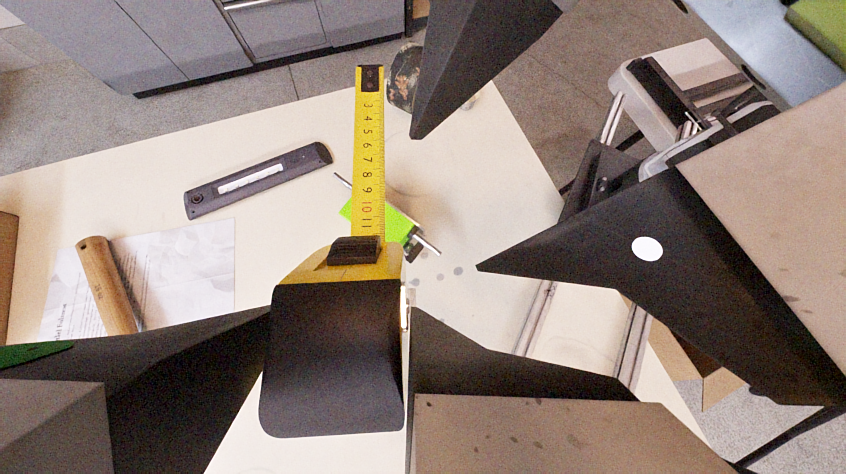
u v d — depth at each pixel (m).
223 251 0.411
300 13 1.297
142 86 1.311
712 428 1.025
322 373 0.073
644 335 0.377
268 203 0.441
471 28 0.072
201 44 1.243
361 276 0.090
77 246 0.381
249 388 0.074
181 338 0.057
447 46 0.078
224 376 0.063
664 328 0.898
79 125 1.357
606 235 0.054
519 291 0.410
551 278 0.068
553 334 0.392
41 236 0.408
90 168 0.449
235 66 1.384
